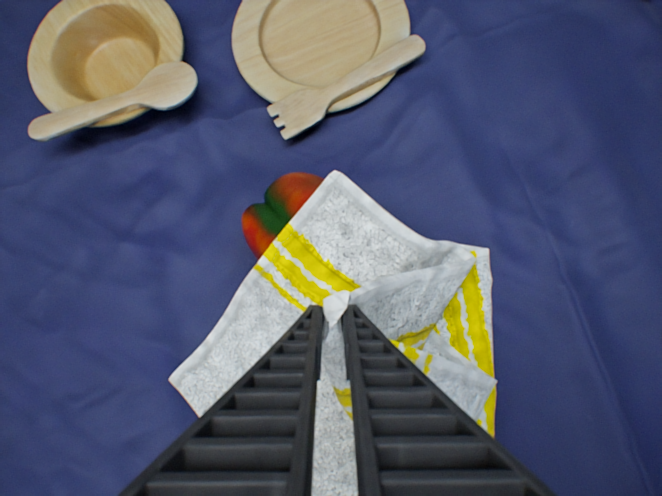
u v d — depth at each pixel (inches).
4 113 15.62
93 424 13.34
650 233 13.05
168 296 13.78
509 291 13.28
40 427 13.43
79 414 13.43
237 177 14.32
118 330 13.85
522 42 14.66
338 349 7.16
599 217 13.31
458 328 12.70
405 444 3.60
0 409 13.62
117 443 13.19
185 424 13.12
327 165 14.41
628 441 11.95
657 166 13.72
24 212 14.84
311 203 11.03
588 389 12.42
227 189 14.18
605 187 13.31
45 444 13.32
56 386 13.64
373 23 15.08
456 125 14.18
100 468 13.08
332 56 14.97
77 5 14.85
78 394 13.55
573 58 14.42
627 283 12.93
